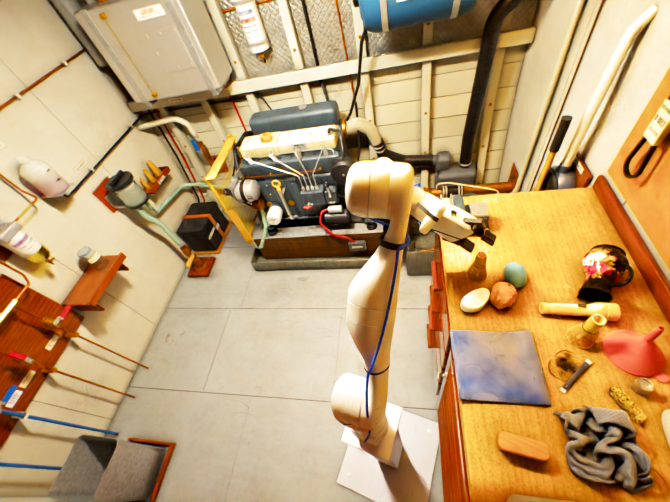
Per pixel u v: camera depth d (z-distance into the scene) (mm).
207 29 1587
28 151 1506
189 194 2620
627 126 908
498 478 657
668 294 761
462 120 1944
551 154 1124
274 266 2273
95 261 1676
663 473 611
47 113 1592
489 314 872
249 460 1595
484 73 1590
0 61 1411
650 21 808
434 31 1599
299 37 1687
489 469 669
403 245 493
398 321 1881
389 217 497
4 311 1326
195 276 2444
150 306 2190
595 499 609
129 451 1470
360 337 540
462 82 1782
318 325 1977
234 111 2084
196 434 1728
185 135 2265
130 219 2052
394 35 1632
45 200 1566
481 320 866
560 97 1288
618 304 816
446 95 1856
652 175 804
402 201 466
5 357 1386
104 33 1532
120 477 1421
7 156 1426
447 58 1695
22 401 1442
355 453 1506
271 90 1943
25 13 1511
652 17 800
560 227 993
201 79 1663
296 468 1531
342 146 1636
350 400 589
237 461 1604
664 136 734
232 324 2117
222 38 1693
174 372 1989
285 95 1958
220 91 1746
